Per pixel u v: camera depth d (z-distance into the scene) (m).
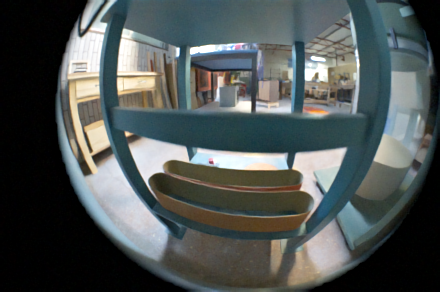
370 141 0.090
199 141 0.112
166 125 0.112
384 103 0.078
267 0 0.166
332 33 4.042
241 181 0.317
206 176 0.322
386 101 0.078
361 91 0.109
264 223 0.163
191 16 0.207
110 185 0.264
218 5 0.181
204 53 1.025
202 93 3.291
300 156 0.862
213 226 0.184
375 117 0.084
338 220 0.228
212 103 2.020
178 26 0.241
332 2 0.122
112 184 0.282
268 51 8.872
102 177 0.265
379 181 0.171
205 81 2.588
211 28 0.292
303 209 0.205
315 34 0.288
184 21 0.223
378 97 0.079
